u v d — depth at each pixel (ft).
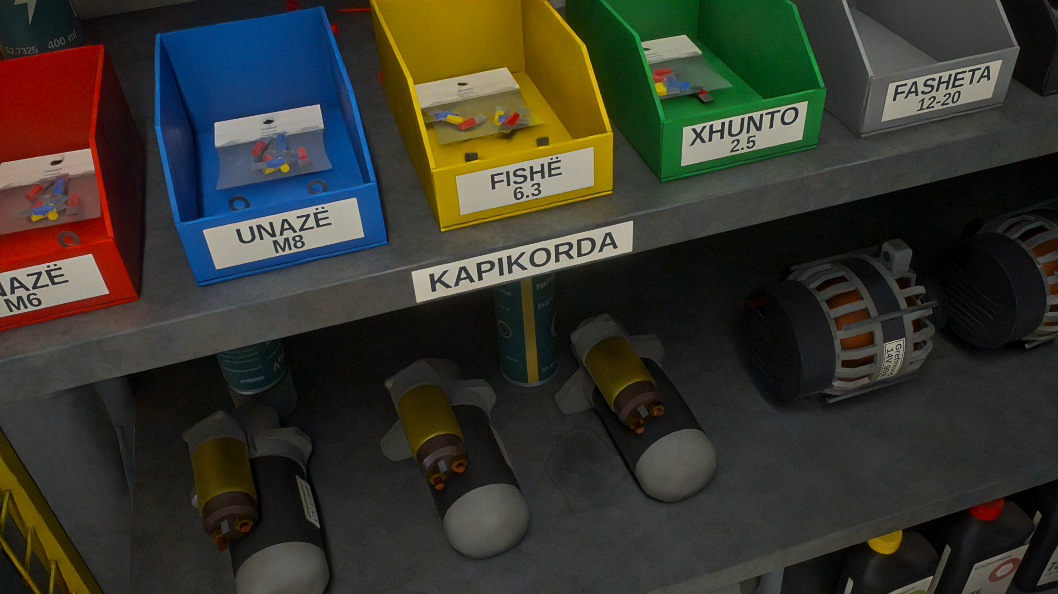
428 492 2.895
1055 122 1.927
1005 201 3.914
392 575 2.672
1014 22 2.005
